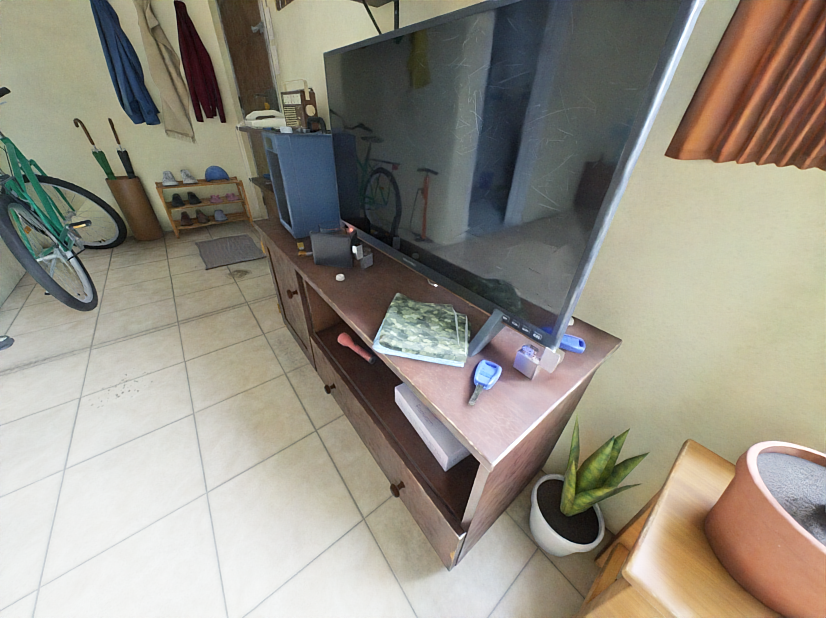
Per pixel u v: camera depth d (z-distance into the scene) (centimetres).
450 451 59.4
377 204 70.1
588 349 52.2
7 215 118.9
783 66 32.2
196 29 218.3
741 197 41.2
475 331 55.7
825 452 42.5
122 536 73.3
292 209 88.1
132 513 77.5
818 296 38.6
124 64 199.1
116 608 62.7
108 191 227.9
